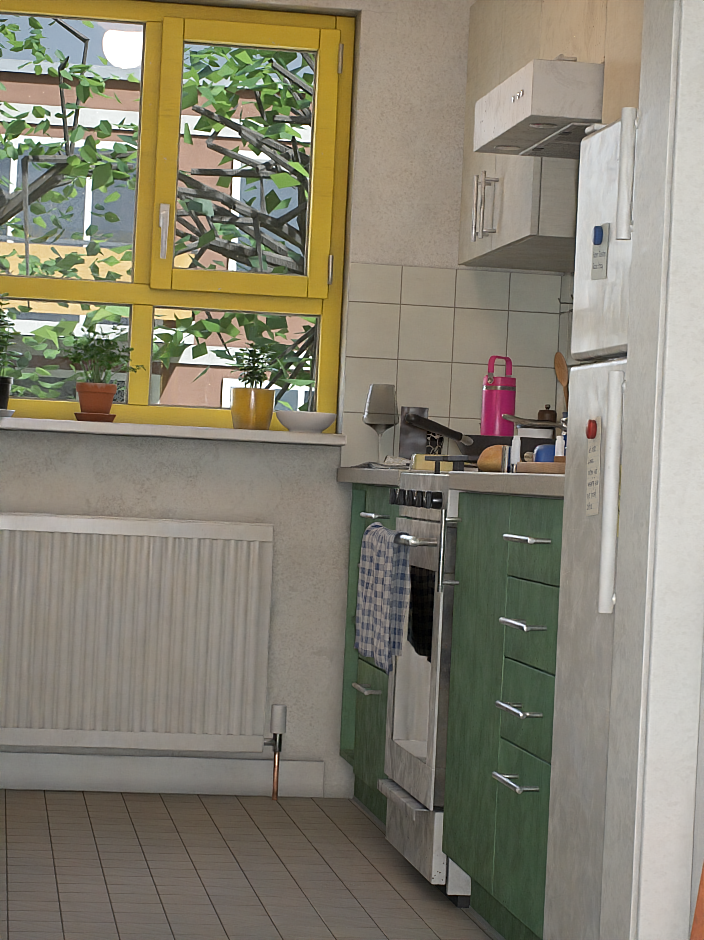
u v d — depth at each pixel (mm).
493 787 4357
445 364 6453
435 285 6448
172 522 6245
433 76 6453
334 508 6417
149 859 5278
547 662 3983
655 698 3083
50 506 6303
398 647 5092
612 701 3233
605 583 3301
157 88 6431
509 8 5833
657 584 3082
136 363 6426
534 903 3993
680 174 3085
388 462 6148
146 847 5441
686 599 3088
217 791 6361
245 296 6465
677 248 3085
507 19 5851
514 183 5677
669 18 3113
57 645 6207
